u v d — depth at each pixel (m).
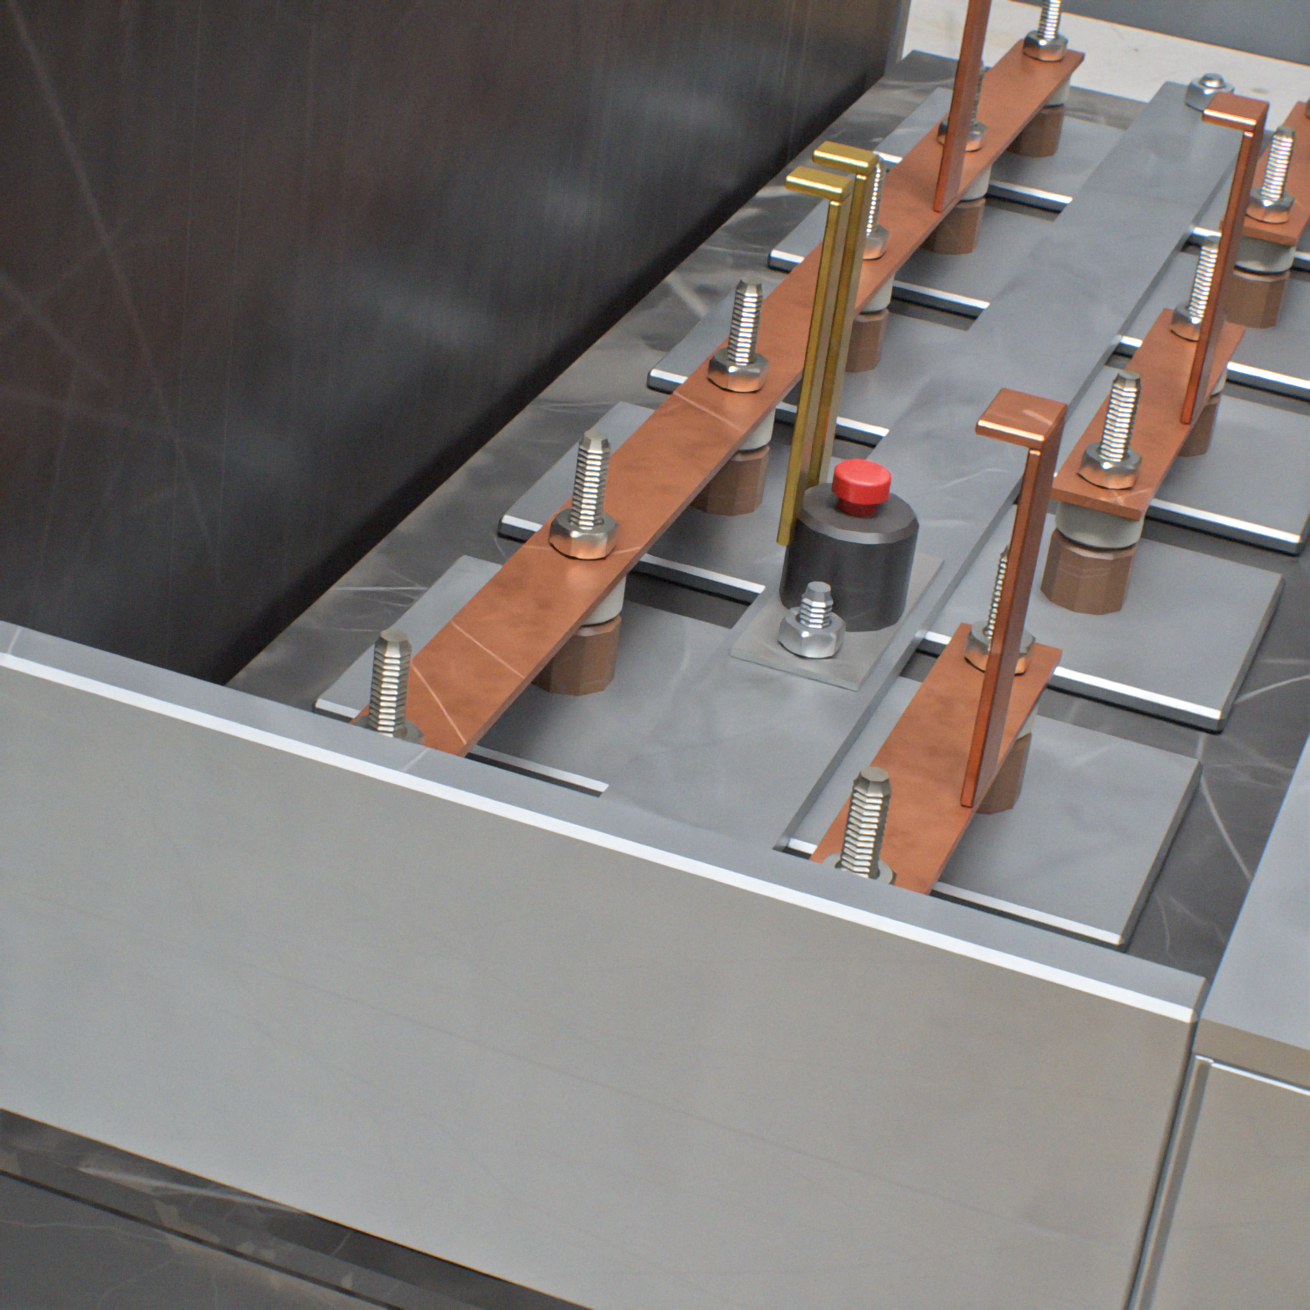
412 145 0.389
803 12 0.544
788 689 0.374
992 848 0.354
